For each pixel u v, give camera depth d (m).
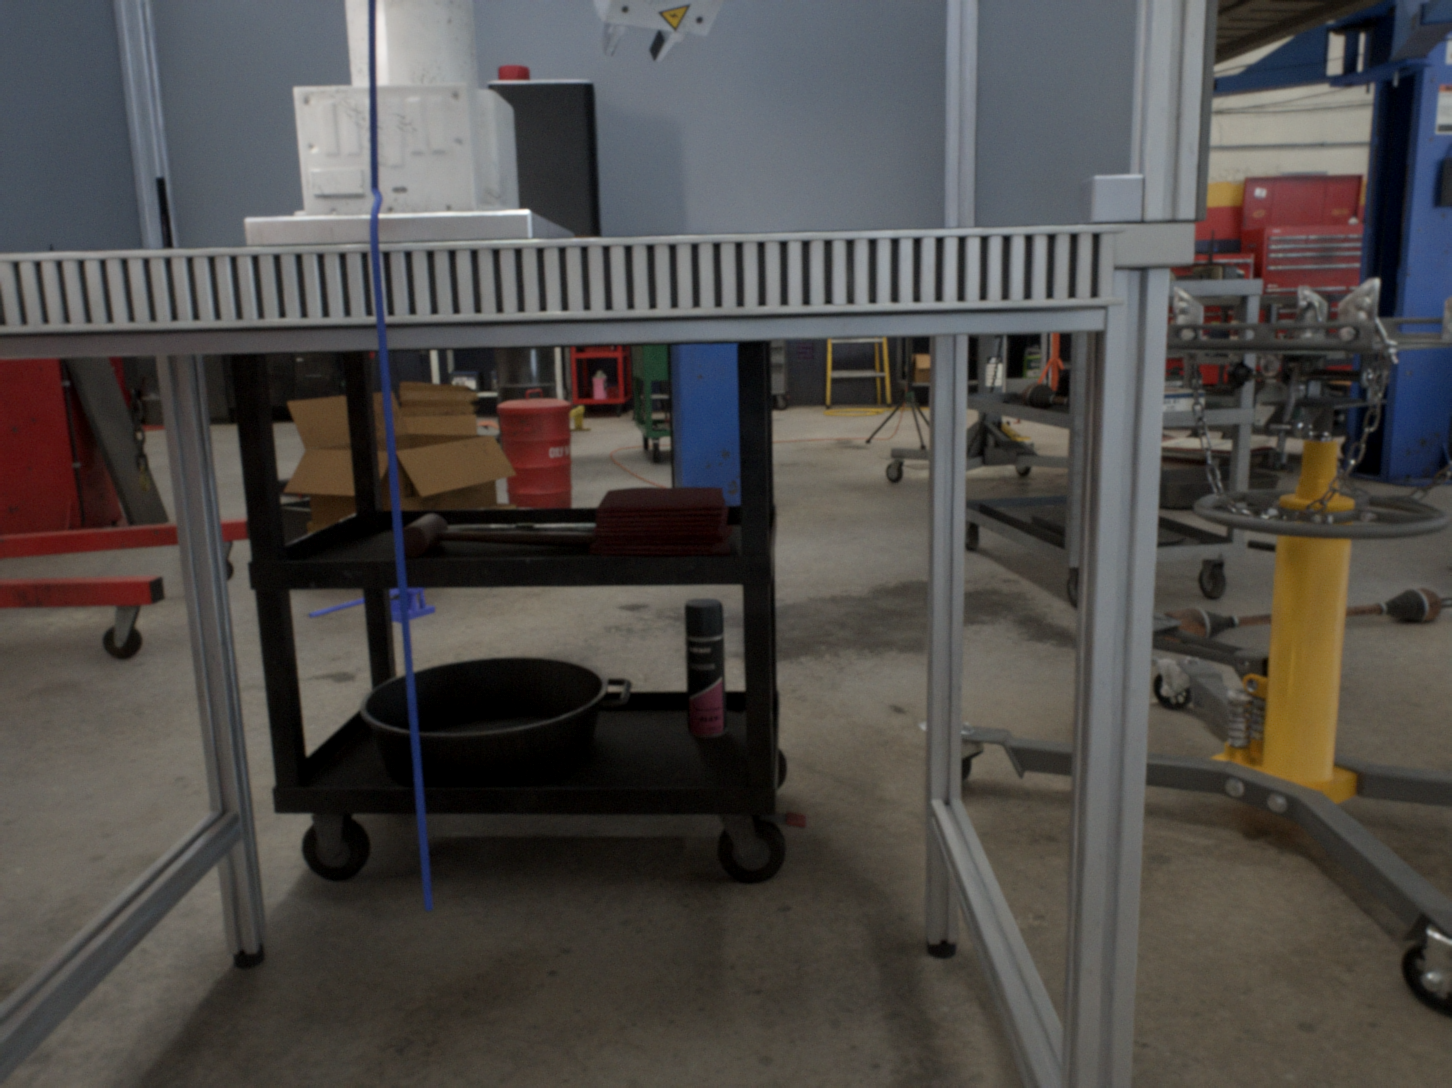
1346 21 4.991
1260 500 1.800
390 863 1.731
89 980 1.092
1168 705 2.320
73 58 1.177
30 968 1.468
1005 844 1.743
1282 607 1.703
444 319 0.640
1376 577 3.379
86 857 1.777
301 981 1.424
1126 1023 0.763
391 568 1.530
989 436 5.083
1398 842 1.717
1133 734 0.724
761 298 0.639
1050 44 0.955
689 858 1.723
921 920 1.530
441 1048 1.285
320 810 1.604
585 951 1.476
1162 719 2.256
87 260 0.638
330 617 3.218
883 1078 1.215
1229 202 10.101
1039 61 0.991
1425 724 2.194
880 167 1.302
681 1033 1.301
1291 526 1.559
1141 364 0.681
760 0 1.270
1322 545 1.651
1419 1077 1.196
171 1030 1.330
